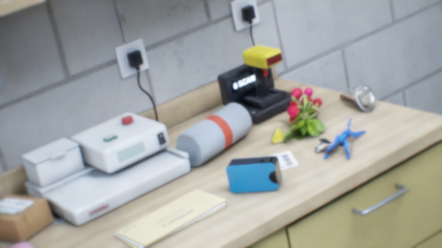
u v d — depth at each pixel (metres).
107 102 2.579
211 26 2.730
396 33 3.159
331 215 2.202
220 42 2.757
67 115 2.517
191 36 2.696
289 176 2.248
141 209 2.243
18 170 2.440
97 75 2.547
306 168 2.269
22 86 2.428
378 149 2.286
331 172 2.223
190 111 2.714
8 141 2.434
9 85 2.407
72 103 2.519
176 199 2.255
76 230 2.210
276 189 2.188
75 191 2.311
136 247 2.067
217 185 2.281
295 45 2.920
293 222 2.149
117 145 2.328
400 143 2.292
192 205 2.181
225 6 2.743
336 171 2.222
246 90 2.660
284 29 2.884
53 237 2.200
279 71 2.903
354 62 3.073
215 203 2.167
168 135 2.635
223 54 2.771
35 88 2.449
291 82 2.825
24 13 2.397
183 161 2.358
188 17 2.680
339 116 2.518
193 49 2.708
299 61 2.940
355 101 2.557
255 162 2.189
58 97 2.493
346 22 3.024
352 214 2.240
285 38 2.892
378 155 2.256
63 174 2.369
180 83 2.703
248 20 2.756
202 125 2.402
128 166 2.387
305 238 2.168
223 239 2.031
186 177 2.357
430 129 2.331
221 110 2.468
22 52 2.412
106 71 2.561
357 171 2.205
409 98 3.250
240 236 2.037
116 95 2.592
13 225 2.184
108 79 2.569
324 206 2.189
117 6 2.533
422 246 2.404
